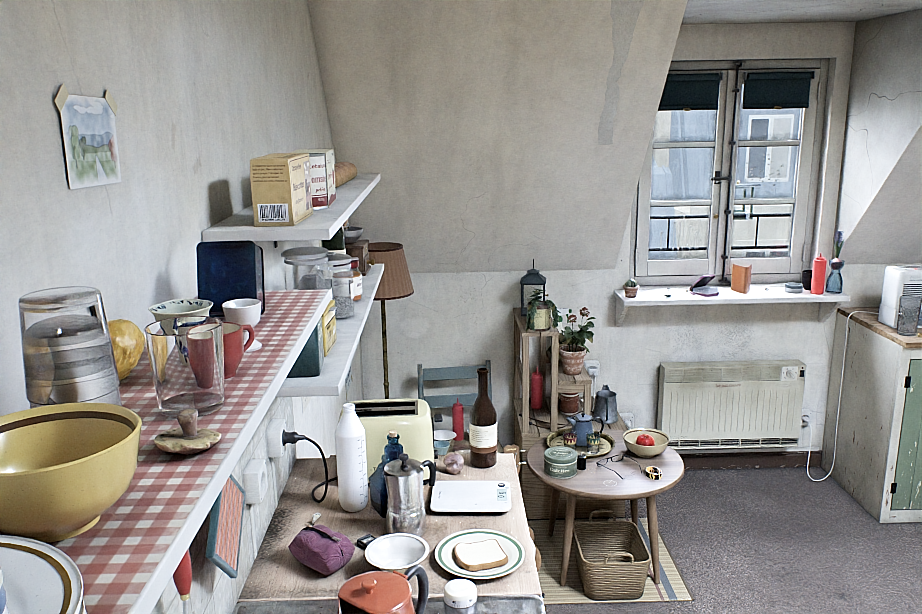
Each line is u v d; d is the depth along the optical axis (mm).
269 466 1852
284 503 1933
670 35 2715
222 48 1558
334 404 2980
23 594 465
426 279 3820
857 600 3000
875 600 2998
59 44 894
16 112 801
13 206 791
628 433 3275
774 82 3657
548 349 3739
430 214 3458
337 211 1621
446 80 2852
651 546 3090
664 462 3144
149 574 544
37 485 540
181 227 1294
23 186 811
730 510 3673
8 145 785
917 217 3554
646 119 3030
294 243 2258
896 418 3415
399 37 2695
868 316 3714
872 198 3449
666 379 3834
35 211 834
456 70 2816
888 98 3309
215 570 1413
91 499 568
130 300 1079
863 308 3856
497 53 2760
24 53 818
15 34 802
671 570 3204
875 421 3556
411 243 3621
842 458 3863
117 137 1047
